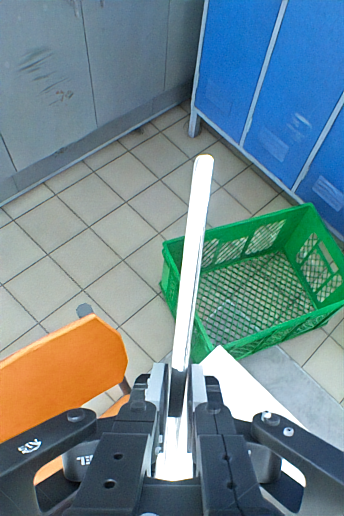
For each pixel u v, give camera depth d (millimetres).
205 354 1054
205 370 426
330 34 934
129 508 62
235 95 1254
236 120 1322
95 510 59
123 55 1137
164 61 1283
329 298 1279
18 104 996
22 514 83
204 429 97
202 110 1403
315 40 967
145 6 1072
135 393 126
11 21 841
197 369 140
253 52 1108
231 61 1179
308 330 1322
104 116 1257
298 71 1052
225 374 429
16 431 443
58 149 1210
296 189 1347
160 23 1155
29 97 1005
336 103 1038
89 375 465
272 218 1177
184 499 73
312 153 1196
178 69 1364
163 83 1357
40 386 403
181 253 1138
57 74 1018
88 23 980
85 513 58
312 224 1227
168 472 148
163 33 1192
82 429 94
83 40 1004
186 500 73
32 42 908
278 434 96
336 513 82
